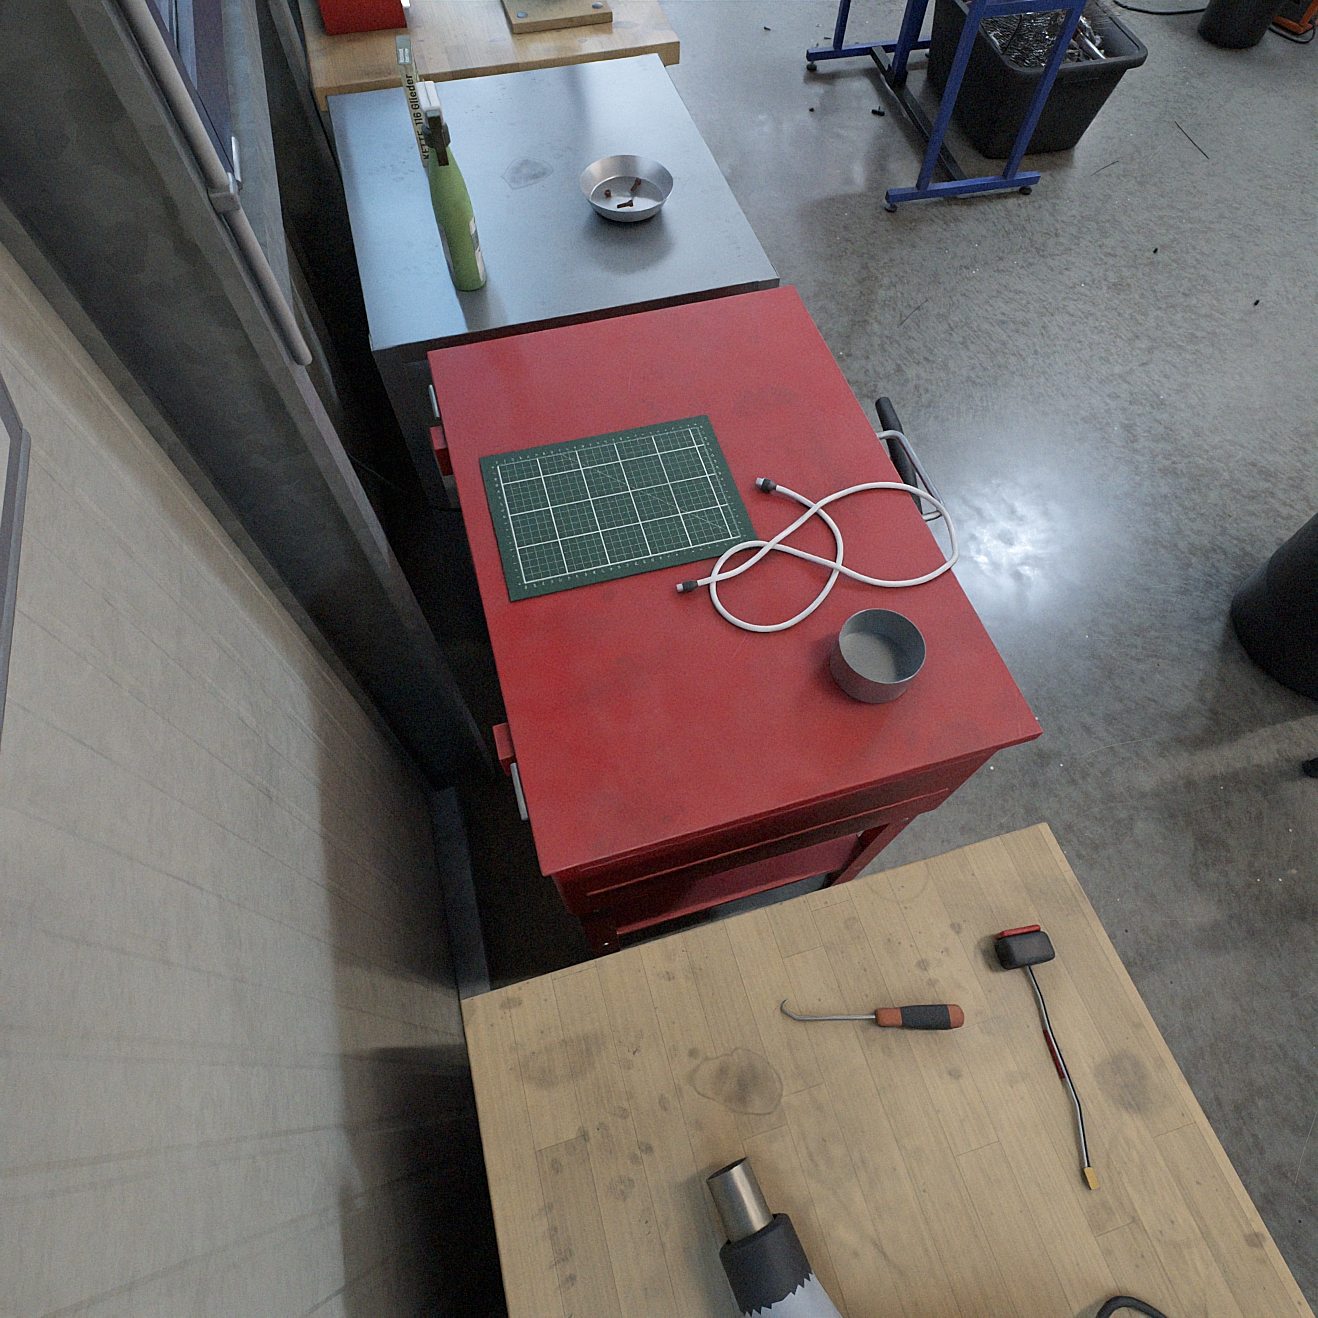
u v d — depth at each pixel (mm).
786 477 994
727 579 919
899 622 852
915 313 2454
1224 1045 1498
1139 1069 703
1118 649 1899
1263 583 1842
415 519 2044
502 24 1575
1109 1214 653
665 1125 676
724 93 3018
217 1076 575
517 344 1098
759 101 2996
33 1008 415
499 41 1545
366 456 1981
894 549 944
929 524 2067
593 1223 643
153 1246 464
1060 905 769
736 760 814
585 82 1465
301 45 2956
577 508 961
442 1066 1228
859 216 2678
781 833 932
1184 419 2259
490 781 1691
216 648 760
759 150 2848
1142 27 3292
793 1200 653
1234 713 1825
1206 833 1690
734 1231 599
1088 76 2585
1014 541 2046
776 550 940
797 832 948
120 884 515
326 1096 758
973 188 2685
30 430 545
